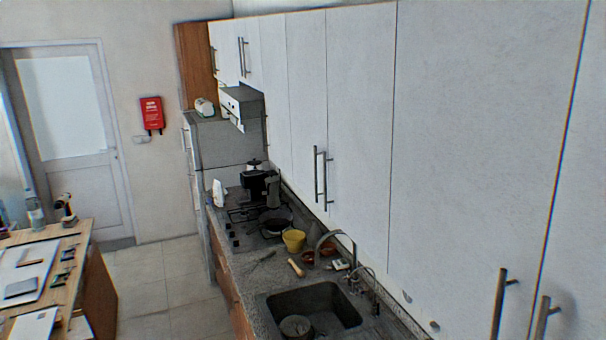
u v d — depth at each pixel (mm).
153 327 3130
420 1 847
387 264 1156
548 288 661
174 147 4158
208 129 3145
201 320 3183
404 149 986
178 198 4334
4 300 2172
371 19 1035
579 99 565
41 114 3853
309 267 2184
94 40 3630
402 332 1704
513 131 678
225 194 3127
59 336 1921
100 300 2930
